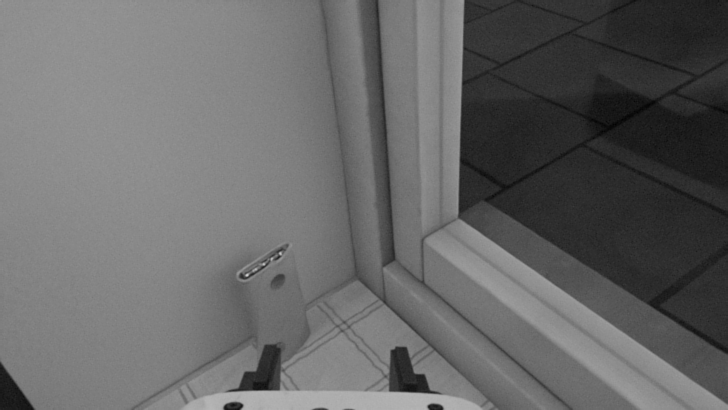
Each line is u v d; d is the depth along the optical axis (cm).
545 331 45.4
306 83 50.4
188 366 57.9
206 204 50.2
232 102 47.1
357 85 48.4
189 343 56.5
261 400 19.3
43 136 40.2
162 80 43.0
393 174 52.8
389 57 45.7
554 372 46.3
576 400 45.6
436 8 42.1
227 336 59.1
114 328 50.7
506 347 50.3
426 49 43.3
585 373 43.3
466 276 50.5
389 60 45.8
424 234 54.0
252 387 23.4
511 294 48.3
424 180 50.3
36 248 43.6
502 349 51.0
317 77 50.8
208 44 43.8
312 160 54.8
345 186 58.9
